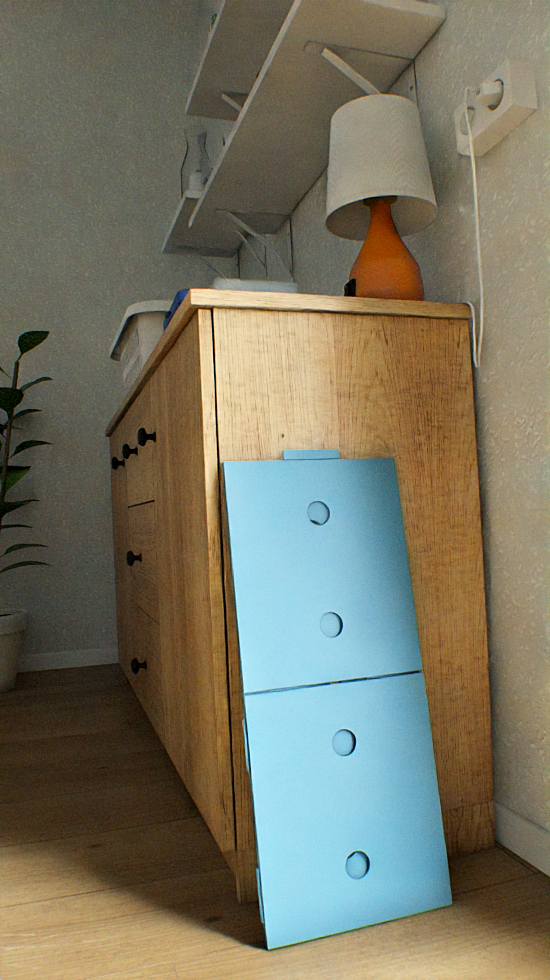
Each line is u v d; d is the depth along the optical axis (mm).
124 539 1895
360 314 994
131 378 2176
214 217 1815
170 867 1005
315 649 888
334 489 946
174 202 2711
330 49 1155
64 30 2614
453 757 1002
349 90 1281
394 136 1036
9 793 1314
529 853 961
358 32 1119
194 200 1930
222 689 908
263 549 898
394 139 1035
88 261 2600
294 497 926
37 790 1326
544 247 909
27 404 2509
